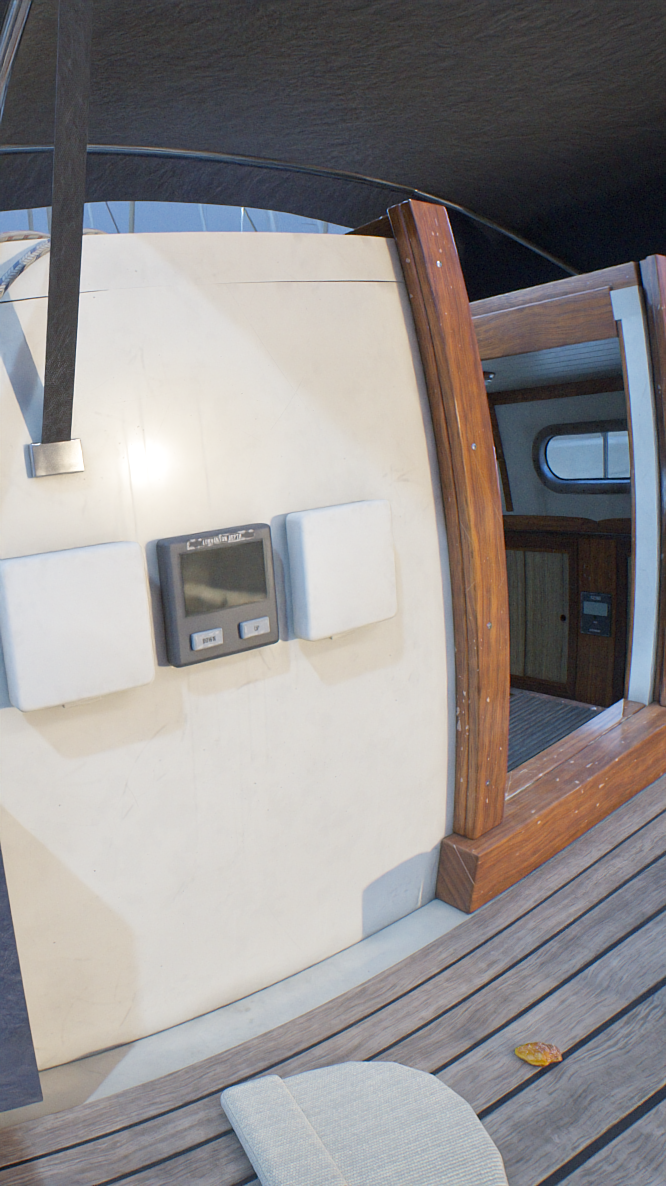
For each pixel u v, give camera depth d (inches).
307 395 26.81
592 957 22.29
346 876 28.34
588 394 63.94
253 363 26.07
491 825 29.31
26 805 23.90
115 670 23.36
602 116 43.30
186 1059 23.65
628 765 32.03
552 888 27.25
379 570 26.56
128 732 24.91
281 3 34.25
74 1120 20.85
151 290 24.82
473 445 27.65
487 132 49.81
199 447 25.45
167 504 25.12
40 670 22.63
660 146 43.35
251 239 26.03
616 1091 17.22
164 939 25.68
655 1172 15.29
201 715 25.74
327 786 27.67
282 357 26.45
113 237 24.38
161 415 24.99
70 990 24.60
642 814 30.45
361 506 26.23
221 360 25.66
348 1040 22.12
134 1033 25.52
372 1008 23.57
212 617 24.83
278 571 26.55
